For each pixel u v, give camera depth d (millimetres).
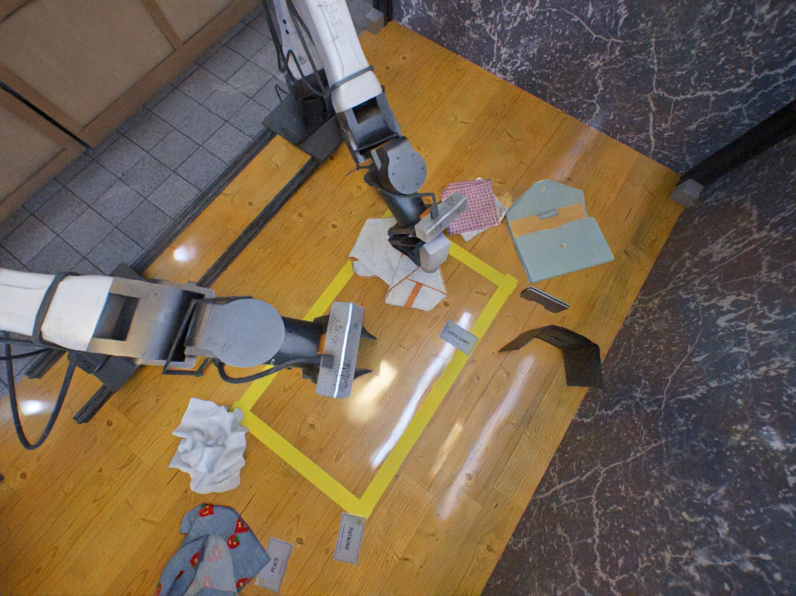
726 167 630
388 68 806
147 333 260
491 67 792
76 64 1397
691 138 658
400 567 529
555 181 724
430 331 632
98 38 1407
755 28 487
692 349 443
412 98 782
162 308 268
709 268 513
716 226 563
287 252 674
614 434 475
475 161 736
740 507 286
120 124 1657
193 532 524
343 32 367
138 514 547
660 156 724
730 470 311
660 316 548
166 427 583
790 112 513
